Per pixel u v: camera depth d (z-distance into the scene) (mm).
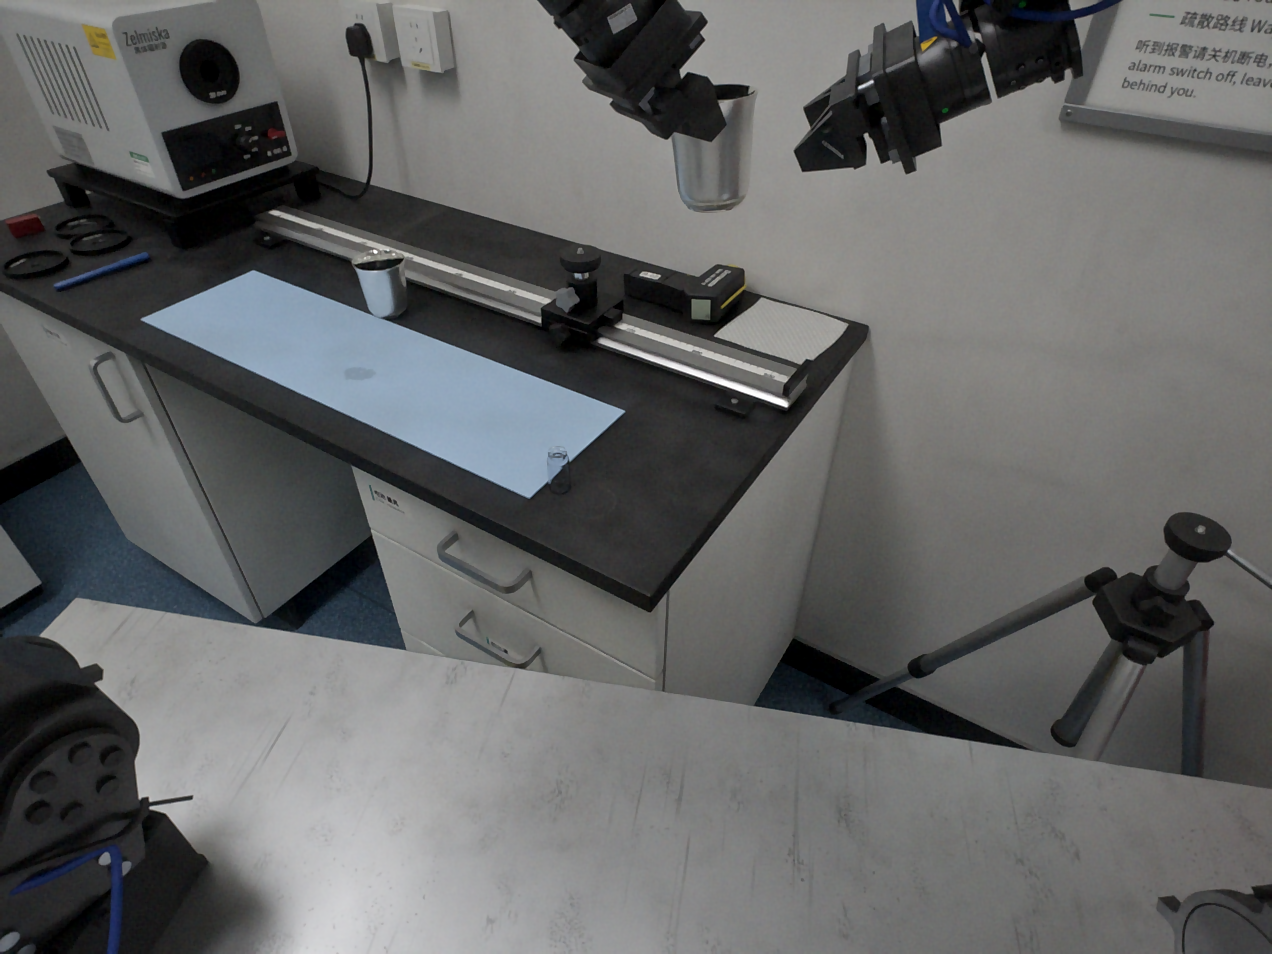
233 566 1461
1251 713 1113
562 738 558
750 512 939
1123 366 950
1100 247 894
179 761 540
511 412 920
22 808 353
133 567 1795
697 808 519
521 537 771
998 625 1035
